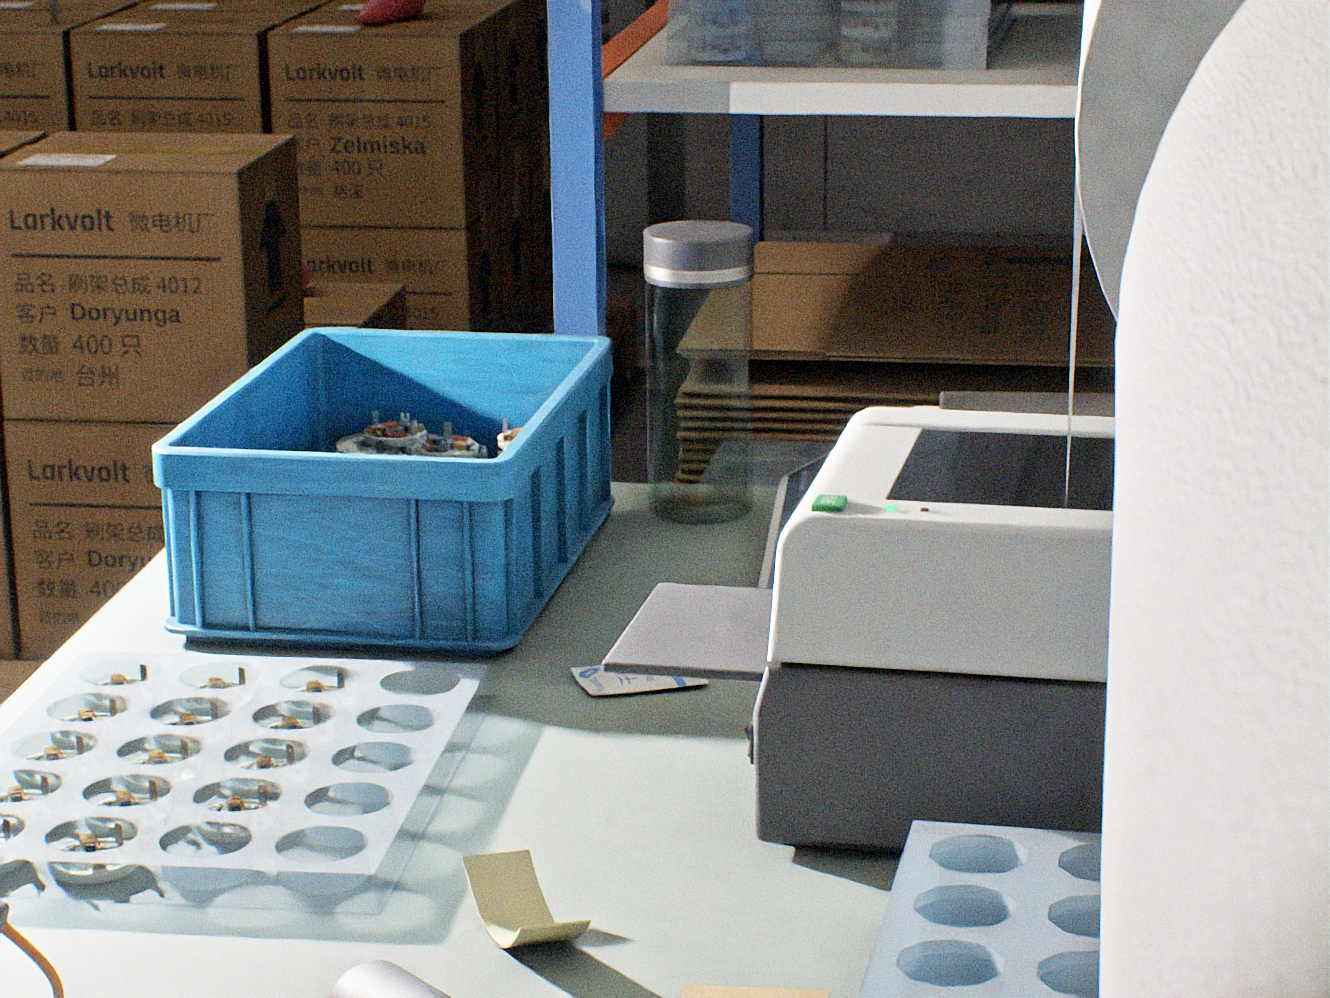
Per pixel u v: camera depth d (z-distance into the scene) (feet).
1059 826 4.272
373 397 6.132
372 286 13.679
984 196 21.286
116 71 15.013
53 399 11.346
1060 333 7.938
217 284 11.111
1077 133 2.386
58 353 11.290
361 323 12.943
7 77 15.103
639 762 4.759
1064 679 4.221
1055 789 4.257
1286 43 1.368
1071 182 21.162
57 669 5.224
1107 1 2.350
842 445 4.635
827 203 21.475
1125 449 1.299
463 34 14.768
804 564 4.245
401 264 15.077
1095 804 4.250
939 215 21.377
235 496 5.241
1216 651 0.806
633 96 6.496
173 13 15.658
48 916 4.210
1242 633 0.781
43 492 11.467
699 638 4.592
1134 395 1.317
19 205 11.133
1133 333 1.428
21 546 11.548
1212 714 0.775
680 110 6.489
